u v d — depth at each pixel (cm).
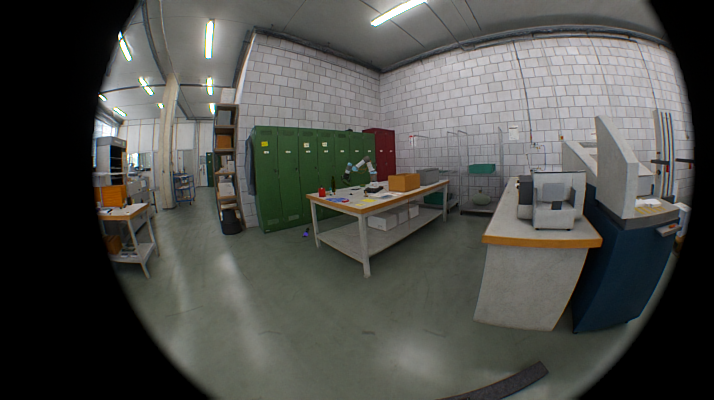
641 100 105.9
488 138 365.0
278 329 75.0
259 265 153.4
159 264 59.9
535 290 67.2
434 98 441.4
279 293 116.5
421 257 196.2
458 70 396.0
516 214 107.1
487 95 358.7
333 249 218.6
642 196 37.3
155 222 136.6
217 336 40.3
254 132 244.3
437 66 429.0
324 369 51.6
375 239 208.3
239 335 53.4
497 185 355.5
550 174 83.4
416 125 478.5
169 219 181.3
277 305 100.4
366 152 434.9
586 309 36.5
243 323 66.6
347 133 391.3
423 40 391.4
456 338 76.7
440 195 392.1
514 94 320.3
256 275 133.5
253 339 56.3
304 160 311.5
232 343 42.9
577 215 70.2
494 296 83.0
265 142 253.5
